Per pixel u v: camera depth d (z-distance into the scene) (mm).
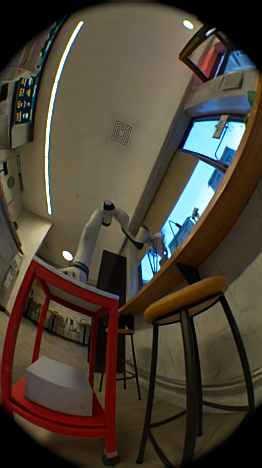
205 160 755
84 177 1976
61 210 2438
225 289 161
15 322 102
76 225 2780
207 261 493
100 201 2363
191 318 300
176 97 955
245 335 132
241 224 290
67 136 1368
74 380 173
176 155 1347
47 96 651
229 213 301
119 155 1752
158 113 1221
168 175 1531
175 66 518
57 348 1181
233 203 269
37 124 948
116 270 2035
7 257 393
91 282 4606
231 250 339
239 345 78
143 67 649
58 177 1873
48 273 257
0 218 281
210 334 317
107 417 85
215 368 189
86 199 2309
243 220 278
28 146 1155
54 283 256
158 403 287
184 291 169
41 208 2313
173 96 956
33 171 1595
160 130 1422
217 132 450
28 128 804
